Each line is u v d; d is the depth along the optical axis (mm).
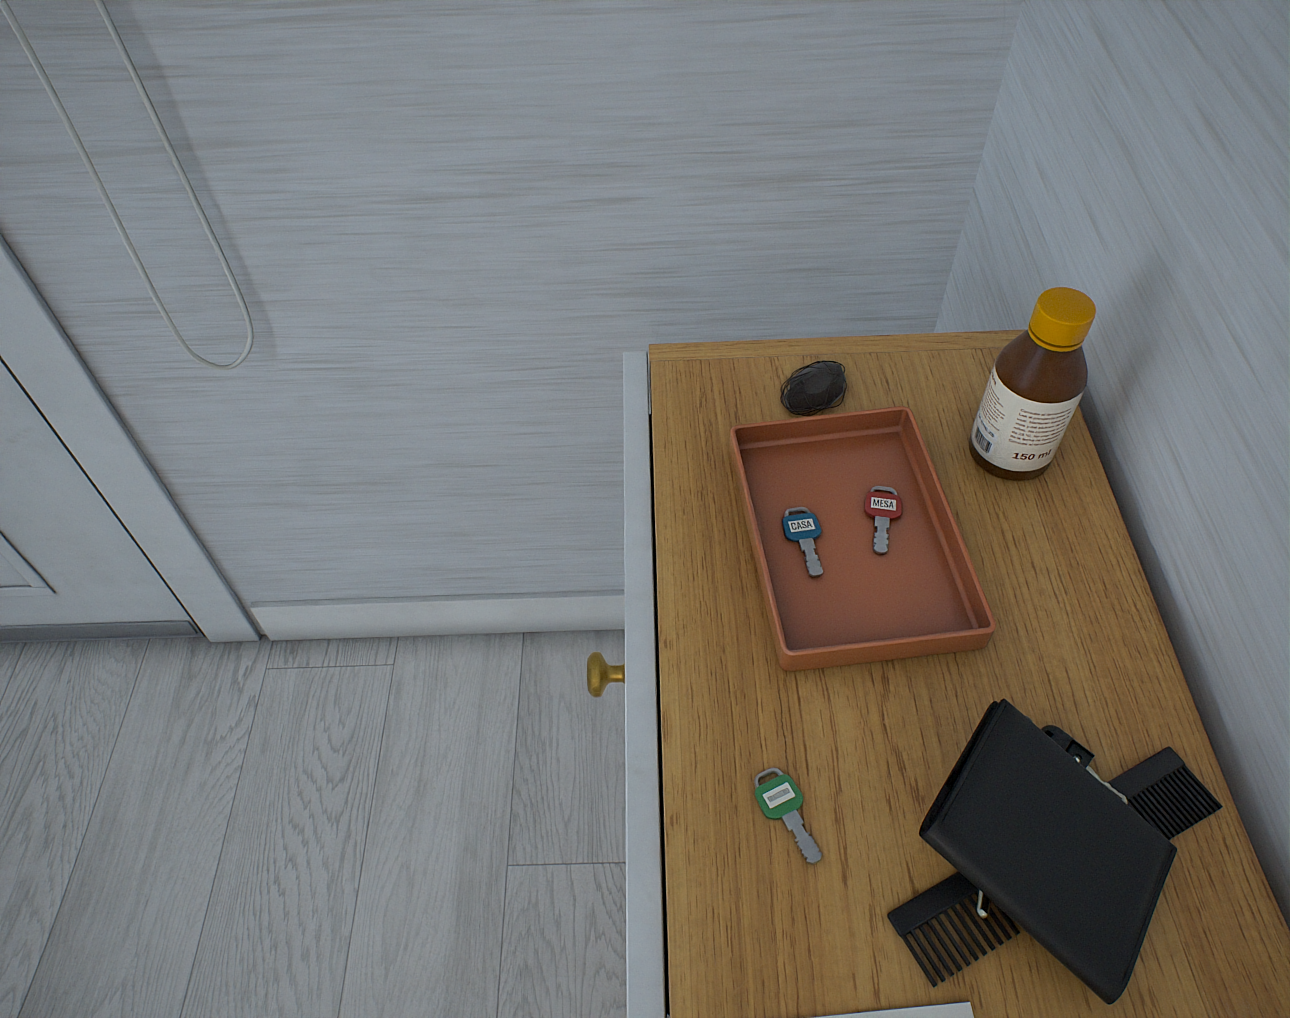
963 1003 456
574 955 1244
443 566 1406
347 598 1468
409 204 936
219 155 895
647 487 655
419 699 1466
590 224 954
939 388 694
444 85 844
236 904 1298
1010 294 840
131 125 871
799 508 626
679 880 496
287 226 954
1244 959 466
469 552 1379
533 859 1317
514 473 1246
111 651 1537
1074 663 561
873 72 839
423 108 861
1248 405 510
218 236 963
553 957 1243
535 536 1352
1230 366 525
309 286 1011
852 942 476
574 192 927
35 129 874
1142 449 622
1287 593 484
